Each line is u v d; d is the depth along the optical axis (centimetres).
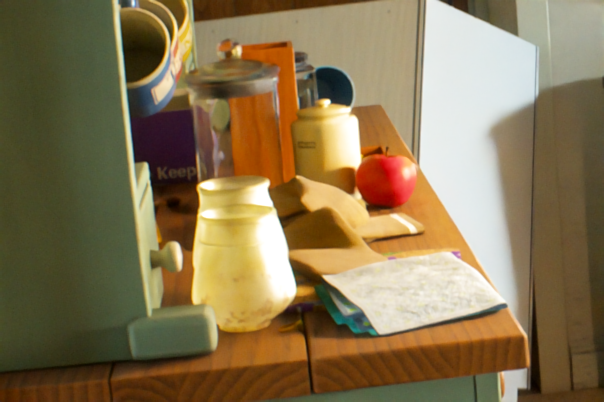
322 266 132.5
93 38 106.1
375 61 291.3
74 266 108.8
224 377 109.1
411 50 288.0
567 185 347.0
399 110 287.3
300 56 207.6
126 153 108.2
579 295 352.8
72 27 105.5
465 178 300.5
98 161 107.8
